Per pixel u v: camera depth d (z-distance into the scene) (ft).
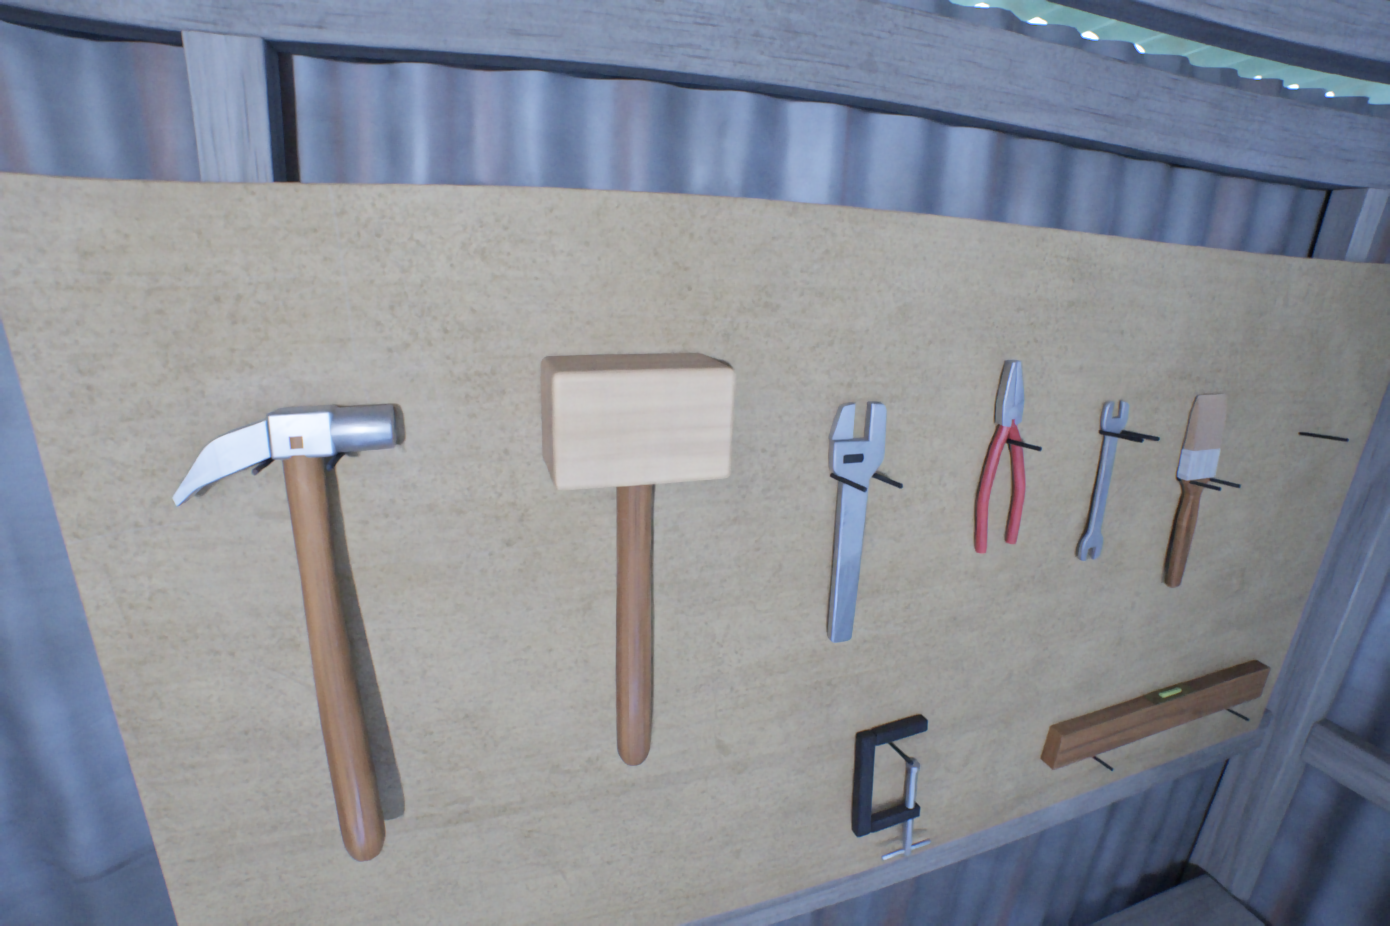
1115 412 2.016
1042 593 2.149
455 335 1.337
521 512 1.491
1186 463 2.165
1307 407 2.383
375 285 1.259
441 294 1.305
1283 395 2.307
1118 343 1.936
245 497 1.287
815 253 1.535
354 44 1.186
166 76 1.192
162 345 1.160
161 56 1.181
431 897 1.728
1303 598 2.810
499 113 1.442
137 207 1.086
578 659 1.649
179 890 1.484
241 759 1.440
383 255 1.248
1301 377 2.314
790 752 1.984
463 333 1.341
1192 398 2.129
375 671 1.486
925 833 2.354
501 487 1.460
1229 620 2.639
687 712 1.808
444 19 1.219
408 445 1.369
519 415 1.427
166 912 1.744
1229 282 2.031
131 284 1.116
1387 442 2.751
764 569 1.747
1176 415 2.125
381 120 1.371
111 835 1.606
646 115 1.513
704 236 1.441
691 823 1.946
